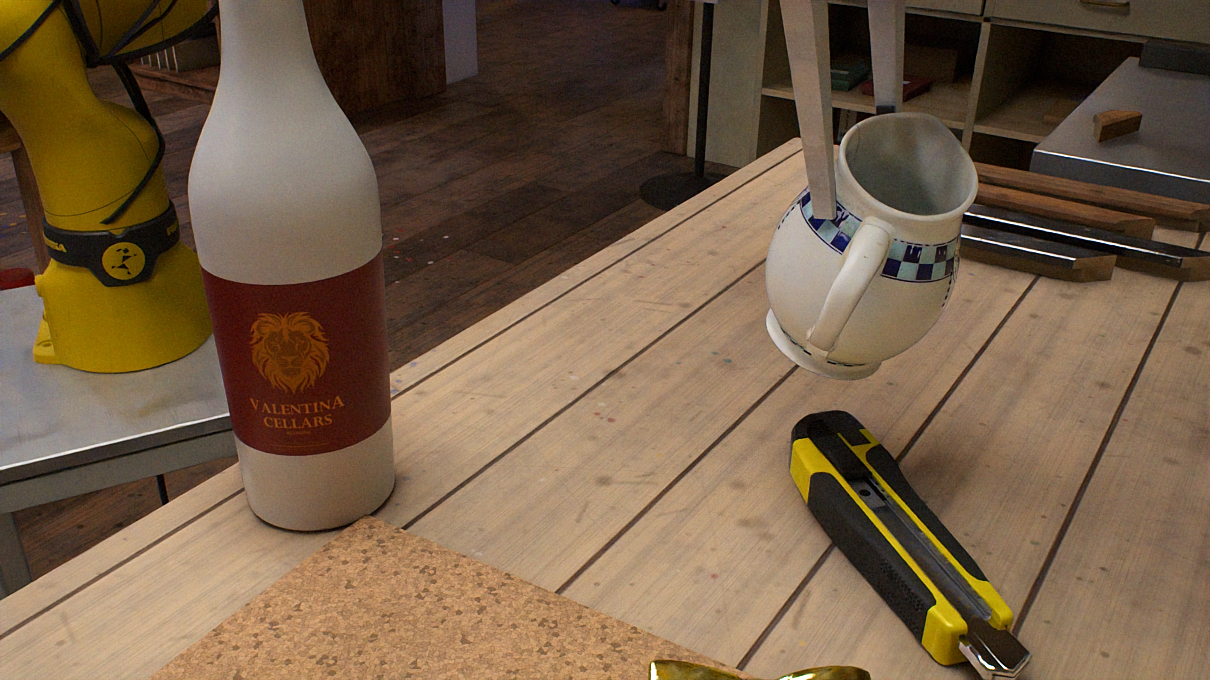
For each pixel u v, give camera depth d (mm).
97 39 957
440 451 605
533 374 682
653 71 4960
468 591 498
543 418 637
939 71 3045
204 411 1011
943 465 601
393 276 2973
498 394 660
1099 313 770
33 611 488
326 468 522
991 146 2916
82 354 1069
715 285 801
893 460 565
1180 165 1059
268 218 459
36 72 925
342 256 480
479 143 4002
